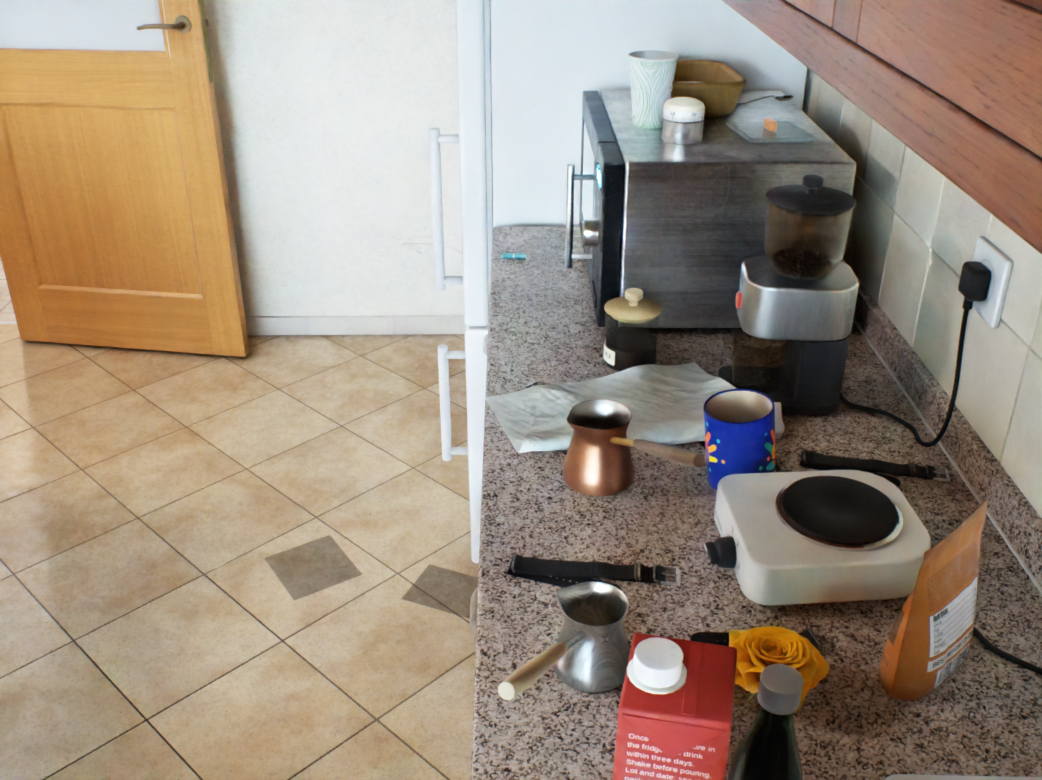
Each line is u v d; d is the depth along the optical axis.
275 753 2.009
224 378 3.388
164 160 3.212
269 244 3.524
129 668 2.210
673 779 0.646
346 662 2.234
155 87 3.094
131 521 2.687
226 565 2.527
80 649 2.260
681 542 1.136
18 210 3.366
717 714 0.624
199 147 3.164
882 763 0.864
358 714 2.102
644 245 1.526
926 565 0.867
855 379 1.475
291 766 1.981
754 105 1.776
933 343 1.375
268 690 2.158
